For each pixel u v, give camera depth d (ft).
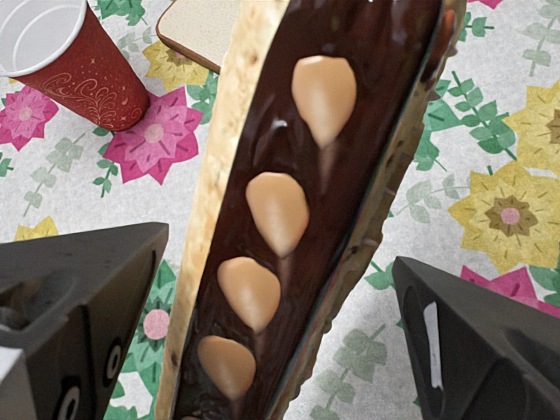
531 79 0.992
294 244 0.236
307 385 0.906
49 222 1.146
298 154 0.210
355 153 0.206
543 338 0.230
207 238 0.260
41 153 1.215
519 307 0.276
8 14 0.944
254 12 0.203
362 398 0.879
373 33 0.180
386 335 0.903
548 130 0.952
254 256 0.242
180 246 1.052
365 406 0.874
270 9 0.196
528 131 0.961
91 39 0.895
